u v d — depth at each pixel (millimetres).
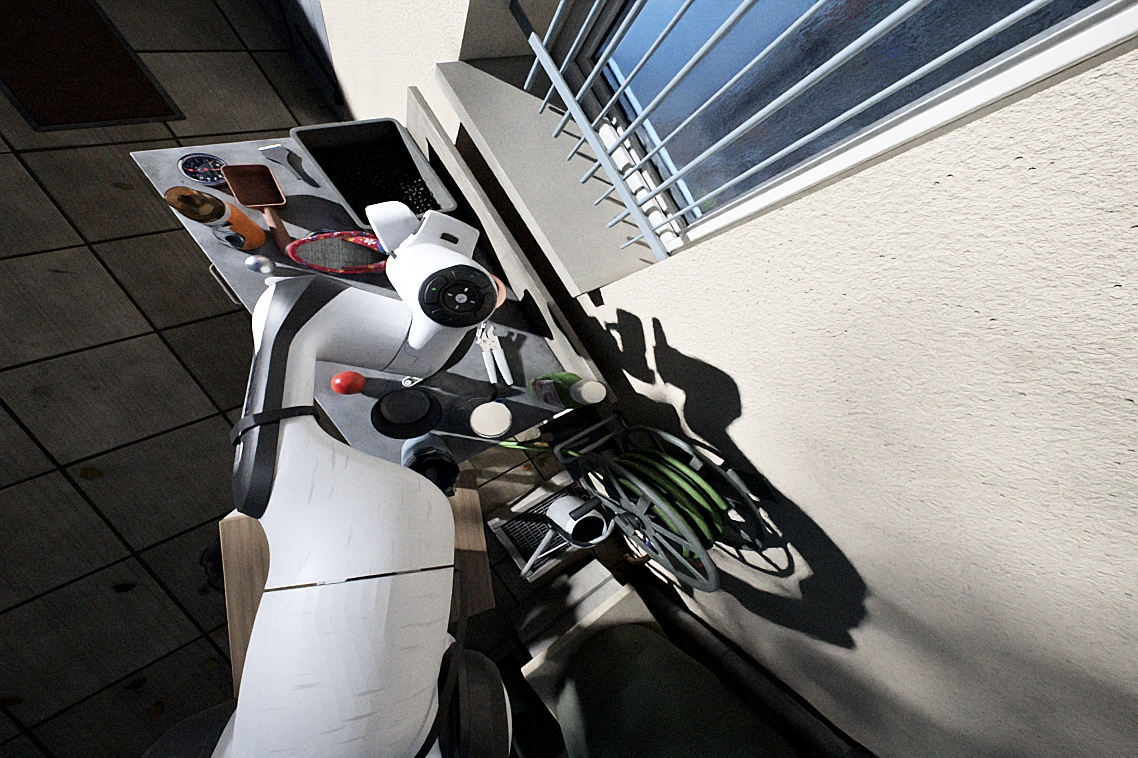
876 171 315
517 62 723
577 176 745
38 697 1044
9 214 1147
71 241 1194
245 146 710
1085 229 248
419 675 202
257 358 283
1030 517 371
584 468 858
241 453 239
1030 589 411
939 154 281
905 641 621
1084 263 257
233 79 1434
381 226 441
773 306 462
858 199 335
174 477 1217
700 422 731
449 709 236
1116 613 359
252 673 188
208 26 1424
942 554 473
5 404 1094
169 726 1137
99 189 1238
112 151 1265
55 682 1060
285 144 738
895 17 310
